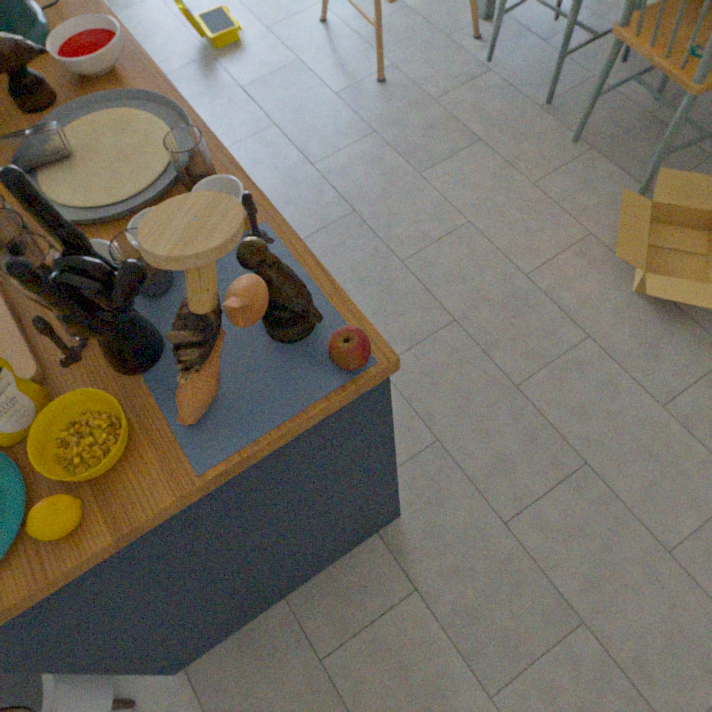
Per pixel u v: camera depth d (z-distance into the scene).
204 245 0.602
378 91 2.515
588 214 2.115
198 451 0.815
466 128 2.369
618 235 1.876
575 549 1.580
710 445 1.686
